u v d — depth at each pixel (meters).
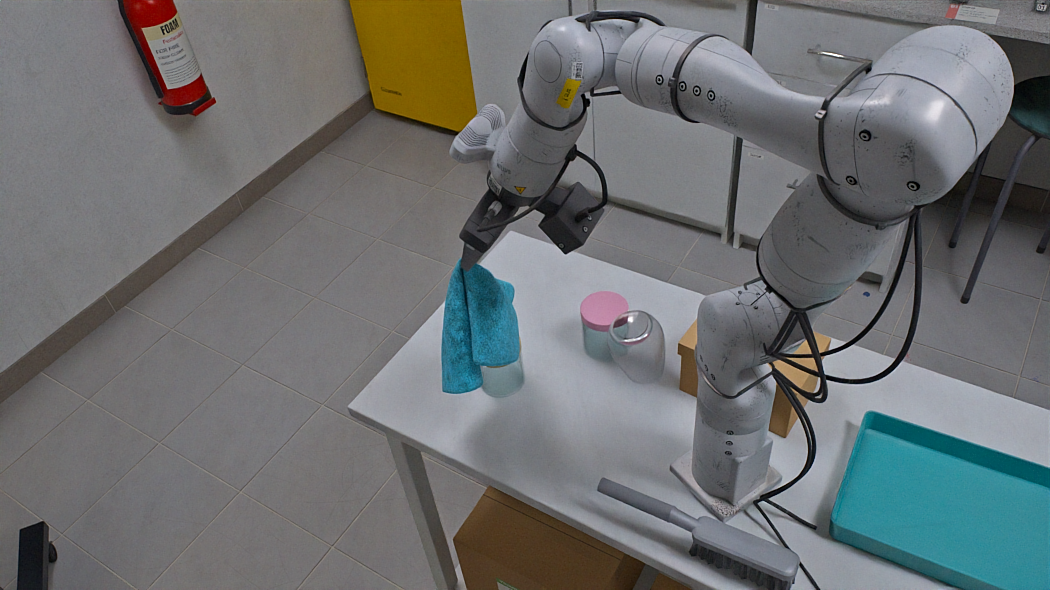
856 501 1.118
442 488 2.214
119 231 2.765
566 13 2.534
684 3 2.301
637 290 1.451
